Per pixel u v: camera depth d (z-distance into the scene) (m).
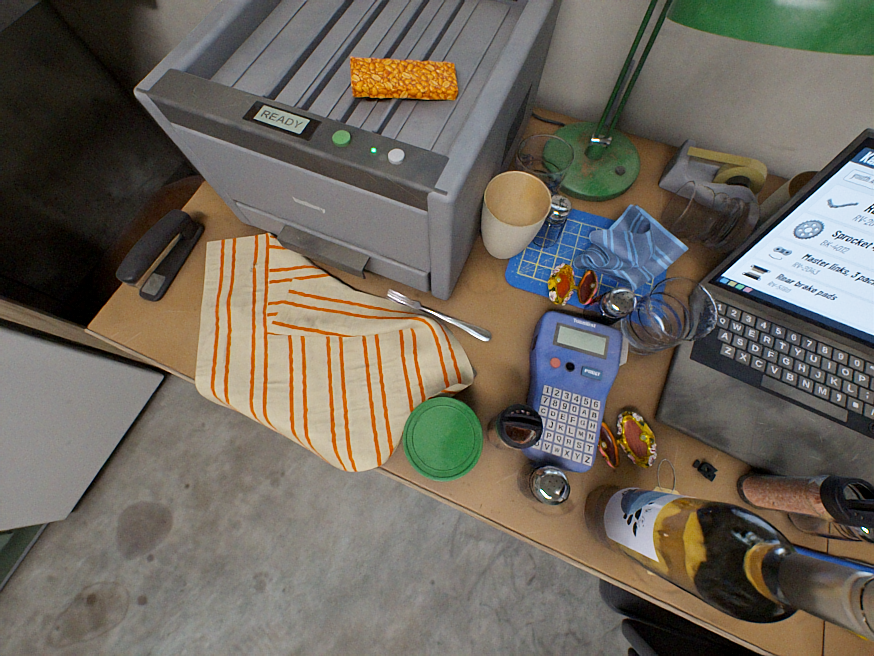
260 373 0.497
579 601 1.016
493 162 0.438
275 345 0.509
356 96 0.378
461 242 0.437
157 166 1.396
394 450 0.438
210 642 0.995
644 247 0.502
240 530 1.089
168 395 1.235
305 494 1.122
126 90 1.199
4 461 0.857
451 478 0.387
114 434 1.112
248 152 0.380
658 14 0.492
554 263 0.549
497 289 0.538
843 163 0.361
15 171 1.032
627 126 0.642
